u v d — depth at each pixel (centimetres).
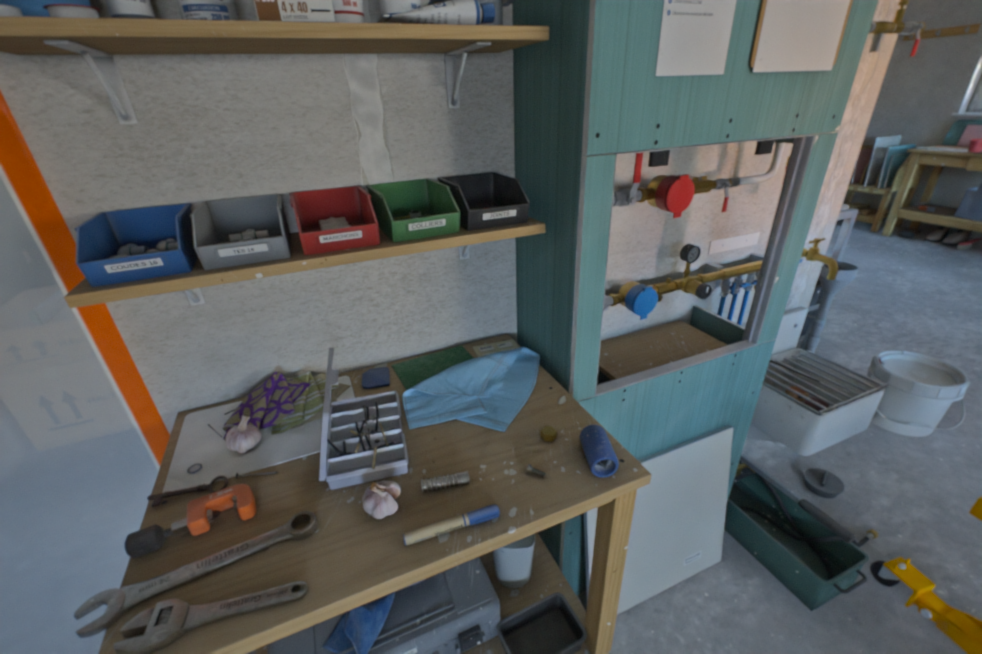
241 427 78.2
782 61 80.0
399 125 84.9
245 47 63.9
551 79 77.4
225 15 61.6
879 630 122.4
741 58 77.0
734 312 150.5
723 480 130.7
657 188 97.7
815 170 96.5
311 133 79.7
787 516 147.4
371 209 73.9
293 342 94.4
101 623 52.4
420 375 98.7
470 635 94.4
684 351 123.3
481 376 95.4
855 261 378.5
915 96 434.0
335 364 100.3
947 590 131.3
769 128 86.2
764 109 83.7
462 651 96.0
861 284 334.5
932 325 274.1
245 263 68.4
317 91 77.4
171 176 74.3
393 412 86.0
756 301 115.5
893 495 162.2
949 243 401.5
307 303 92.1
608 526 78.3
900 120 448.5
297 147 79.8
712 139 81.8
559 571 115.9
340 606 55.1
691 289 121.3
